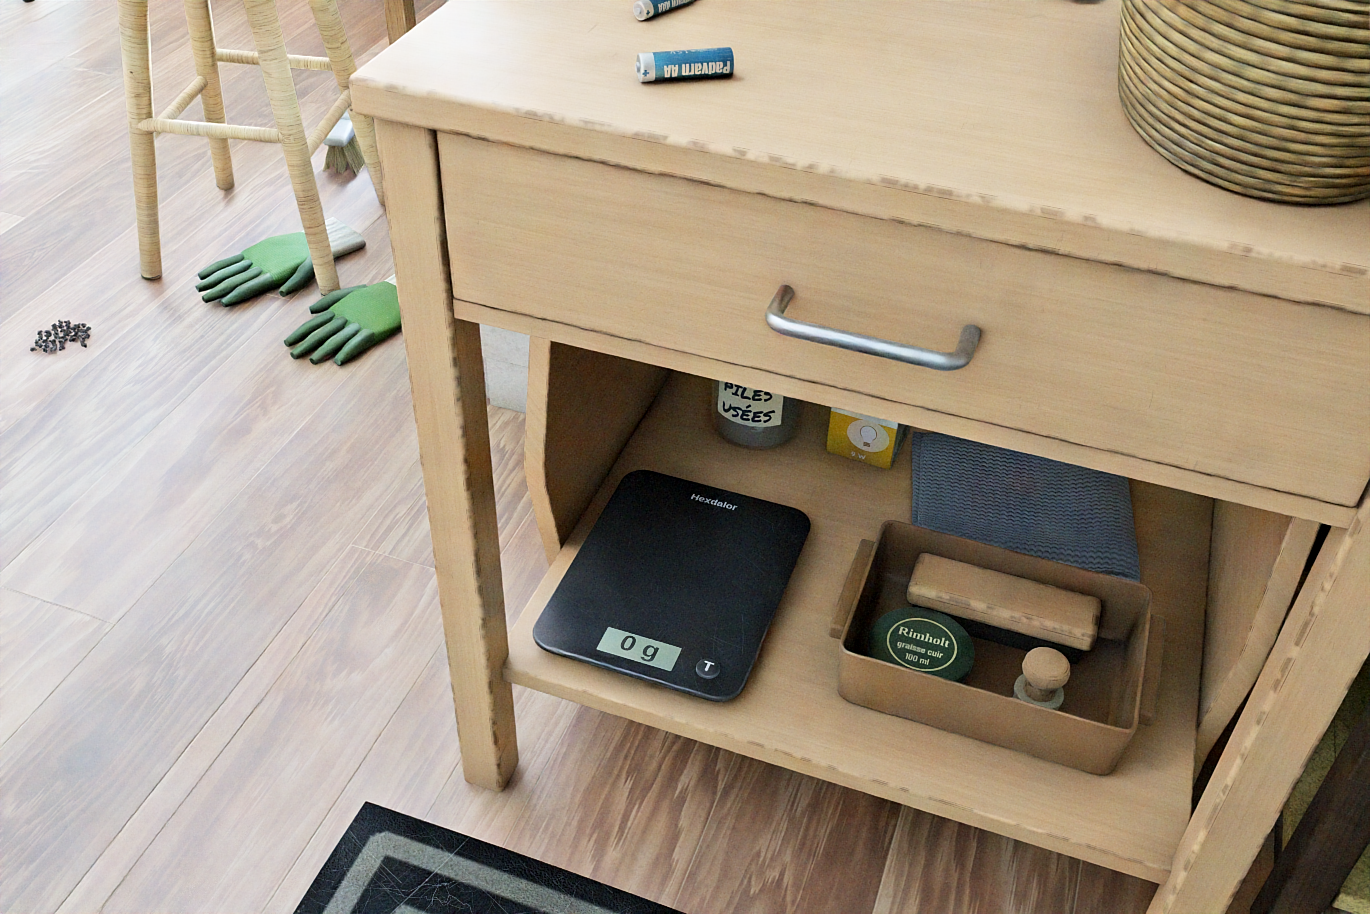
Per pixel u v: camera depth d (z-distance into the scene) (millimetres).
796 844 1045
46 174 1836
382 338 1544
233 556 1275
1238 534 1003
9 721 1119
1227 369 615
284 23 2253
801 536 1087
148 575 1254
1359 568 656
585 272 712
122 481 1354
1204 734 976
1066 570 1011
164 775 1082
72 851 1026
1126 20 629
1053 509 1138
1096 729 897
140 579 1249
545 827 1052
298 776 1084
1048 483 1164
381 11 2302
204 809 1058
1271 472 640
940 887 1019
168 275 1649
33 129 1937
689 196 659
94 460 1378
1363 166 573
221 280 1619
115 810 1055
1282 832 995
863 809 1072
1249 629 876
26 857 1021
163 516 1316
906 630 992
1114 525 1111
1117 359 632
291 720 1127
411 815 1058
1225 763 794
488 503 892
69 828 1041
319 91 2055
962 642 985
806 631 1031
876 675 942
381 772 1089
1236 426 631
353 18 2276
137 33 1464
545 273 722
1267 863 1042
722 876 1022
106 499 1333
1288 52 539
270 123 1970
